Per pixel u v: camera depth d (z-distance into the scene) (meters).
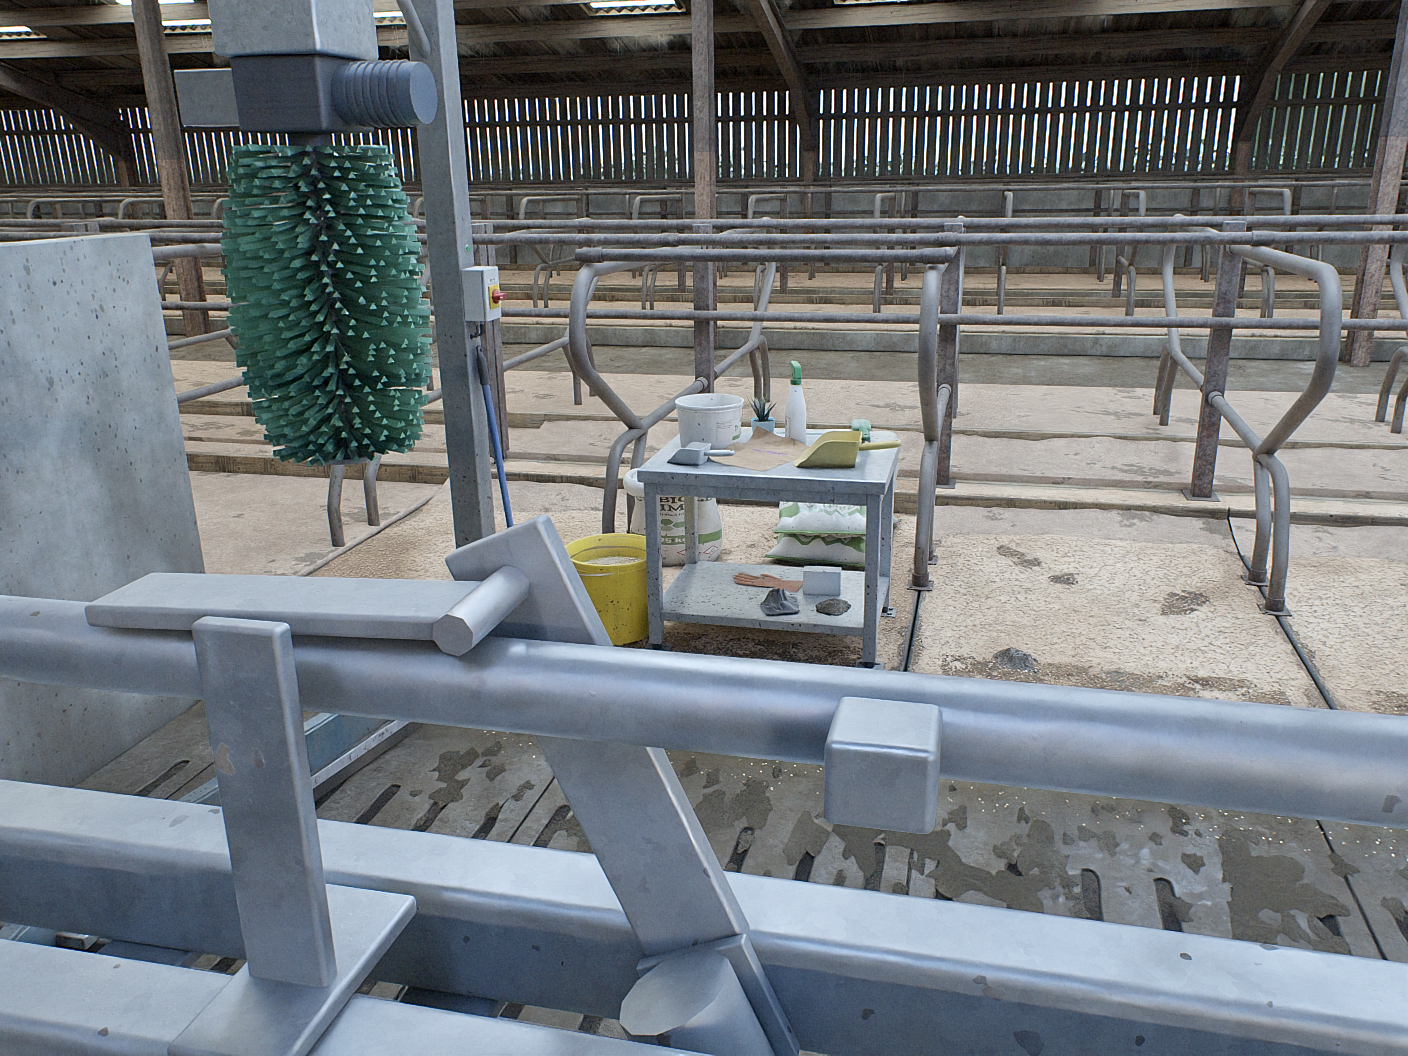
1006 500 4.800
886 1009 0.403
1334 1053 0.368
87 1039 0.368
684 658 0.348
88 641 0.386
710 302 5.464
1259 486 4.064
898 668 3.431
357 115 2.564
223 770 0.356
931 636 3.653
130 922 0.479
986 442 5.948
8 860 0.485
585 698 0.345
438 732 3.544
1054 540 4.538
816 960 0.404
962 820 3.025
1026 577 4.150
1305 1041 0.369
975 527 4.683
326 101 2.522
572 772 0.400
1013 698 0.322
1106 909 2.669
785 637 3.660
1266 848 2.895
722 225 5.978
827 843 2.938
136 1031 0.369
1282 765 0.301
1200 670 3.386
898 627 3.717
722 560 4.370
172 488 3.587
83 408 3.219
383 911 0.412
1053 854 2.874
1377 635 3.610
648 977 0.403
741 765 3.322
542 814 3.089
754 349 6.640
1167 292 6.456
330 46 2.492
